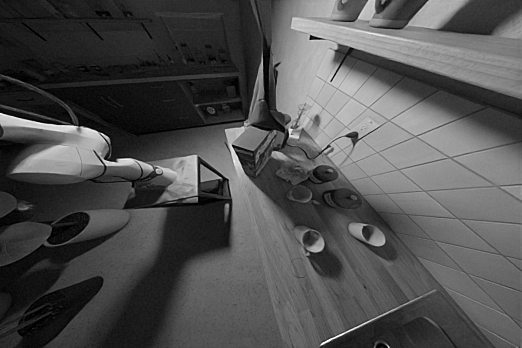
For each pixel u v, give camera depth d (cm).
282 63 75.6
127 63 133.7
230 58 138.8
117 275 94.5
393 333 38.8
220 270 97.4
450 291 32.6
